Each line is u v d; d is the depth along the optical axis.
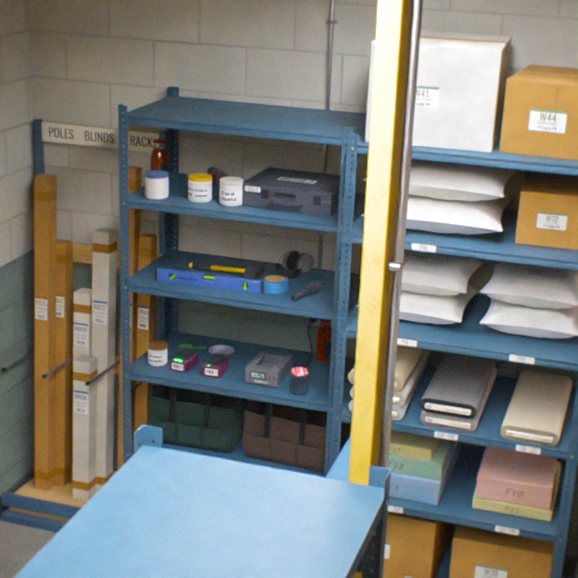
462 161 3.847
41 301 5.030
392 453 4.388
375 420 2.003
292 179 4.413
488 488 4.308
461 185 3.955
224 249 4.920
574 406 4.006
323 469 4.647
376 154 1.832
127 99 4.831
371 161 1.839
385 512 1.925
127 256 4.475
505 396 4.509
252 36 4.575
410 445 4.363
